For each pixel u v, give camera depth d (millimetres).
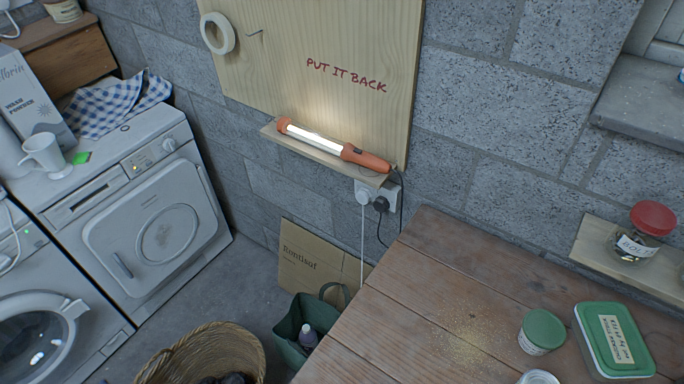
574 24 654
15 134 1273
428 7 782
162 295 1859
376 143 1081
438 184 1074
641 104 711
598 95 703
